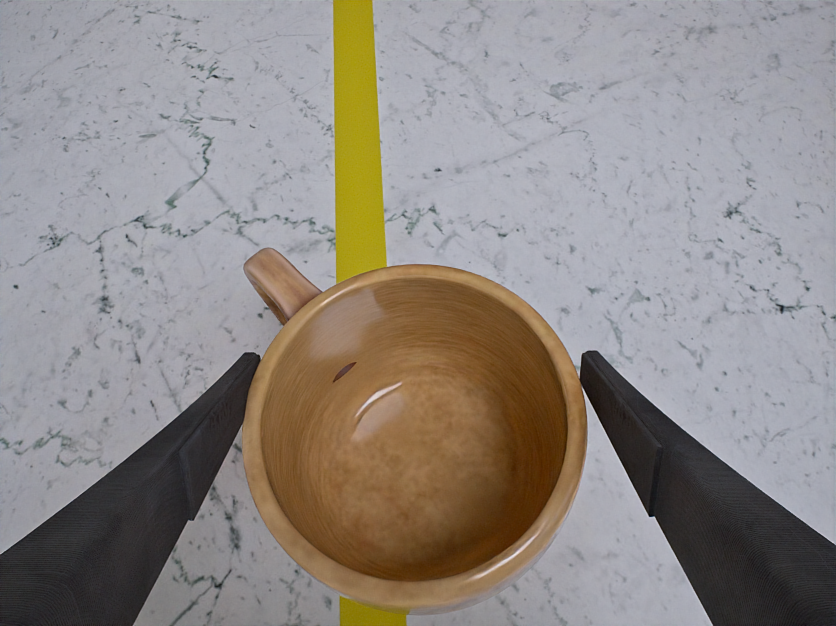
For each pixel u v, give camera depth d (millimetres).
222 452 133
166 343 240
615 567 196
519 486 201
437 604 131
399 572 189
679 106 282
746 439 212
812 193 257
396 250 254
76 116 298
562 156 272
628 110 282
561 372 150
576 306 238
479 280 162
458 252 252
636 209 257
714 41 299
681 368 225
